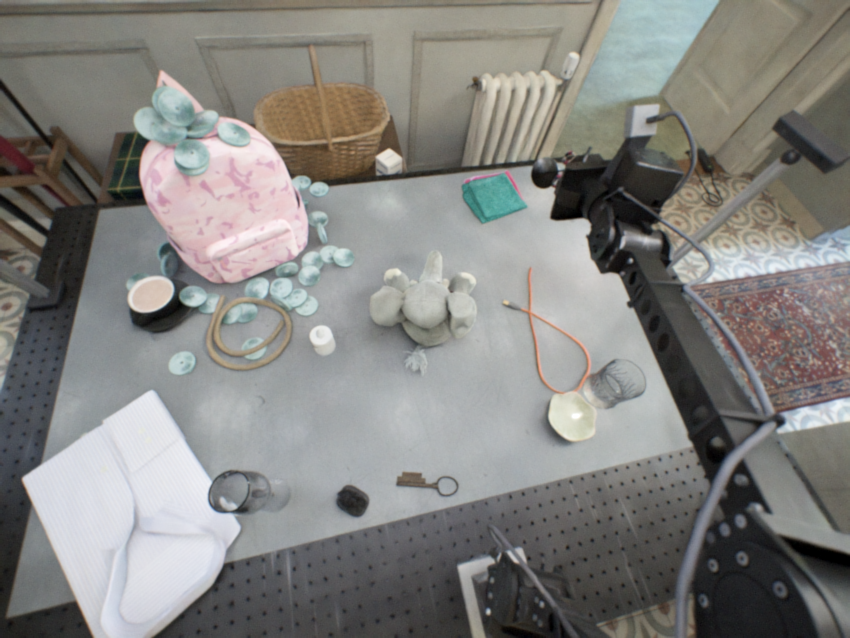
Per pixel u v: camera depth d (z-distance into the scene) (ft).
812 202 6.822
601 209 1.709
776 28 6.400
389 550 2.103
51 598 1.905
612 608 2.046
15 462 2.186
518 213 3.387
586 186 1.814
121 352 2.533
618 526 2.238
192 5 3.593
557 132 5.860
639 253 1.390
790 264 6.615
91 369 2.466
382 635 1.926
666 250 1.414
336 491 2.223
